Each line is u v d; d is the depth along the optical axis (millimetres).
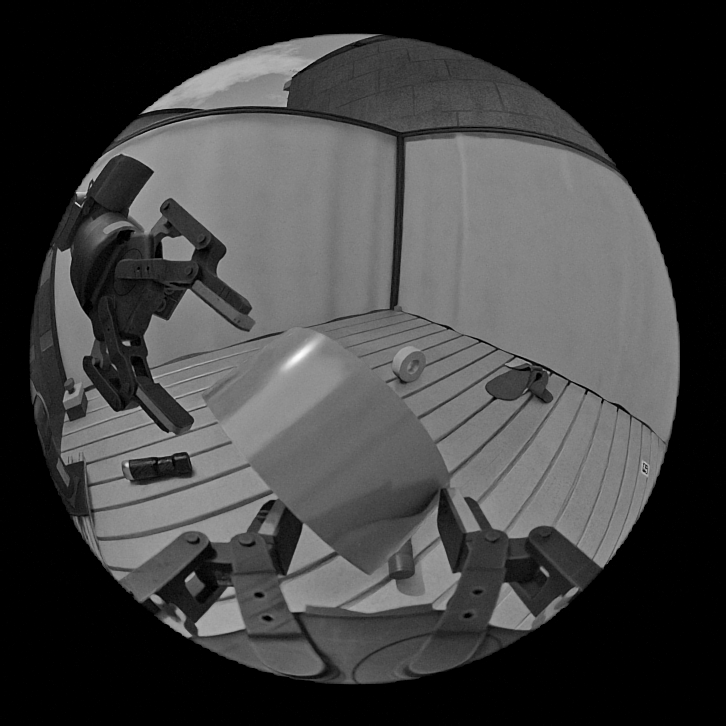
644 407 404
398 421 107
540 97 326
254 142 559
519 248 653
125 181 132
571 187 450
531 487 337
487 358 722
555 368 660
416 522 113
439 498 117
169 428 139
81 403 391
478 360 729
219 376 601
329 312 920
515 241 655
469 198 711
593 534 215
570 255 540
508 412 509
